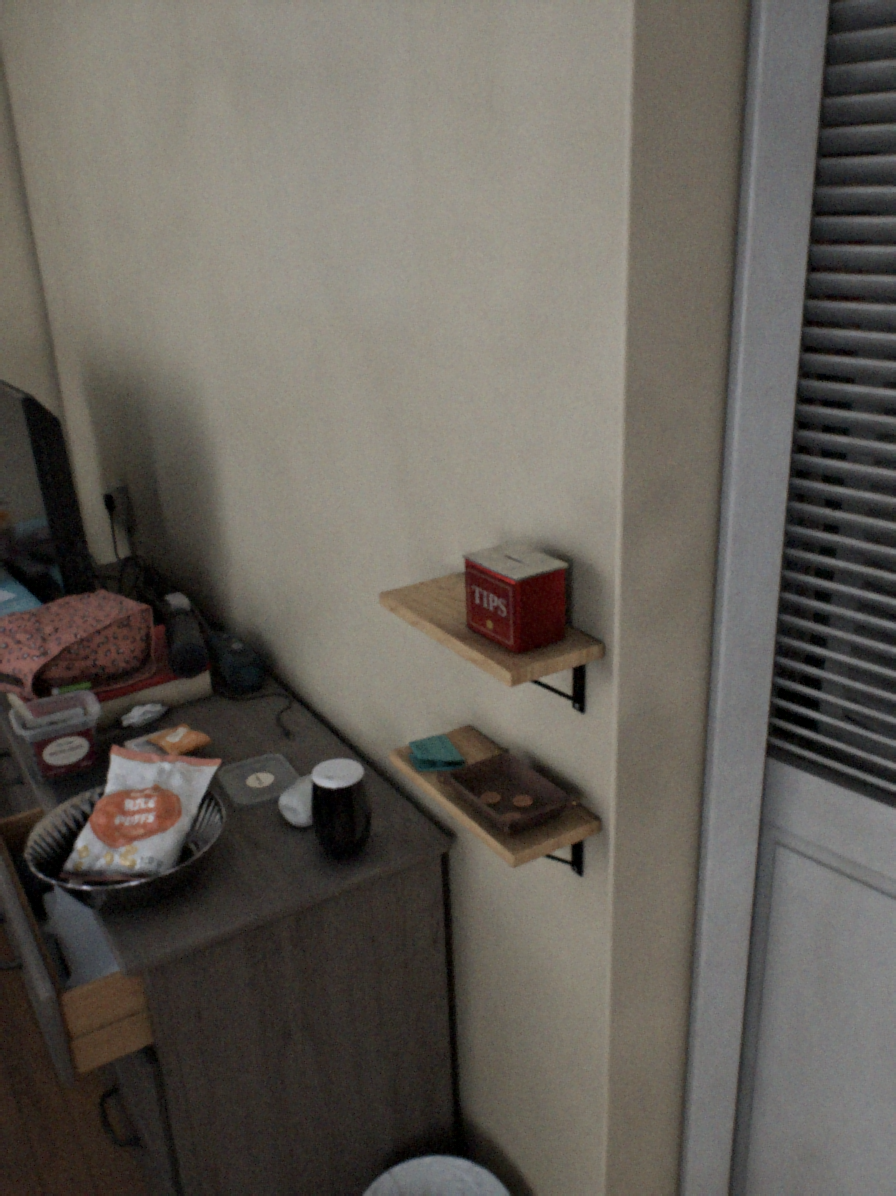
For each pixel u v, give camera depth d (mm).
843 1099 1441
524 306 1167
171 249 2119
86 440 3157
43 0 2488
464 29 1145
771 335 1117
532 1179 1668
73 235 2744
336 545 1754
